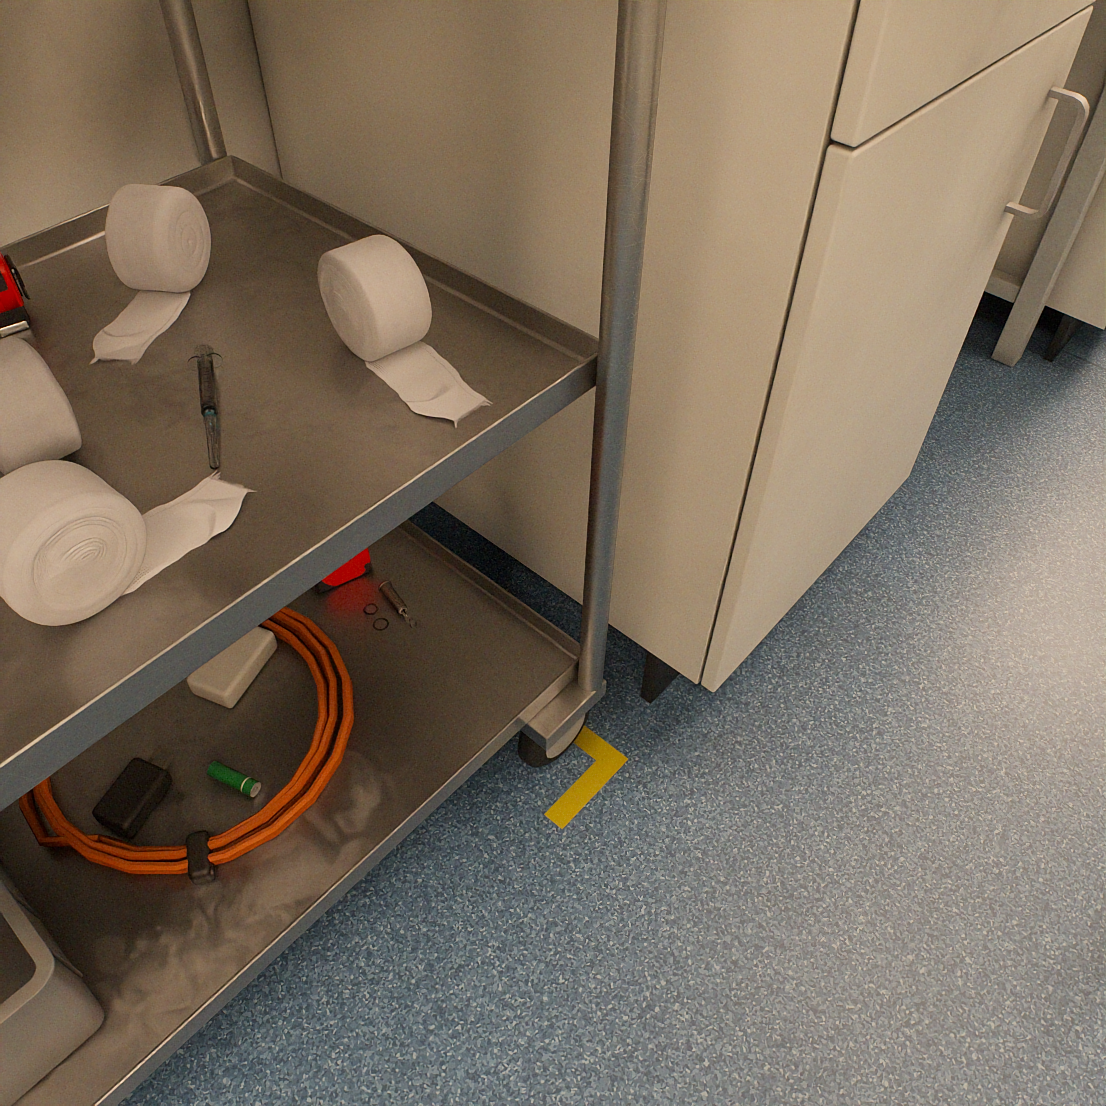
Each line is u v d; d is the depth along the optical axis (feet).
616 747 3.223
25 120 2.346
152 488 1.748
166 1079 2.465
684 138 1.885
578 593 3.254
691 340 2.198
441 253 2.682
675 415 2.387
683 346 2.228
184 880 2.368
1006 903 2.842
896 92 1.663
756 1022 2.600
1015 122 2.366
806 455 2.424
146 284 2.135
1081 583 3.777
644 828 3.014
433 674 2.833
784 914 2.819
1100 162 3.963
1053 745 3.240
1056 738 3.260
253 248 2.376
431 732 2.692
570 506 2.973
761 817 3.045
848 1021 2.601
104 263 2.324
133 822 2.418
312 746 2.587
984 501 4.110
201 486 1.751
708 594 2.728
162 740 2.655
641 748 3.221
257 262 2.327
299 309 2.178
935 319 2.763
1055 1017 2.602
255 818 2.436
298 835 2.463
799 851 2.963
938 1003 2.634
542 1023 2.594
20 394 1.617
